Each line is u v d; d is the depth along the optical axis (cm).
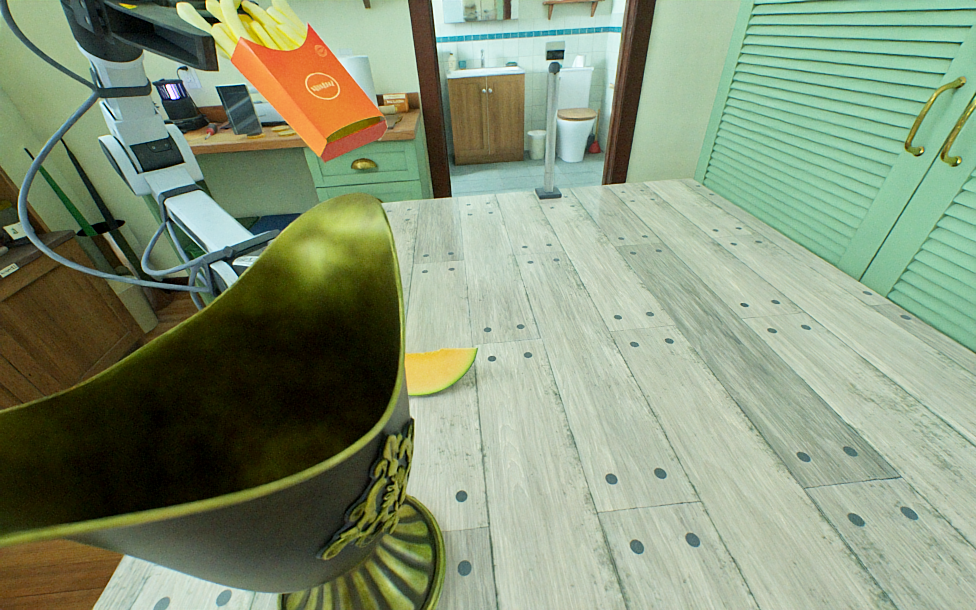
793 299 62.9
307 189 207.2
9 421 15.5
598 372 52.2
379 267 23.2
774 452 41.7
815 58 104.7
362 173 160.9
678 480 39.7
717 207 93.1
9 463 14.6
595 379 51.2
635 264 74.0
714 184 151.7
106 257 195.4
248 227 194.8
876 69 90.9
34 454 15.8
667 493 38.7
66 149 182.8
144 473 20.9
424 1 163.9
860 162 95.8
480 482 40.6
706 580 32.7
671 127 204.1
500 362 54.6
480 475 41.2
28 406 16.3
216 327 24.6
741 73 133.0
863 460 40.5
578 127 374.3
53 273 151.9
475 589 33.0
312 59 31.2
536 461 42.2
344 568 21.6
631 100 193.3
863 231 95.9
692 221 87.7
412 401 49.7
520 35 382.9
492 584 33.2
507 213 96.3
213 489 25.0
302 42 31.7
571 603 31.9
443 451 43.7
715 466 40.7
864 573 32.5
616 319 61.0
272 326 26.5
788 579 32.4
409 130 150.2
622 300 65.0
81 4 28.8
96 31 29.7
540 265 75.4
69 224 194.2
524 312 63.6
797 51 110.7
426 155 202.0
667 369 52.0
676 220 88.5
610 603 31.7
